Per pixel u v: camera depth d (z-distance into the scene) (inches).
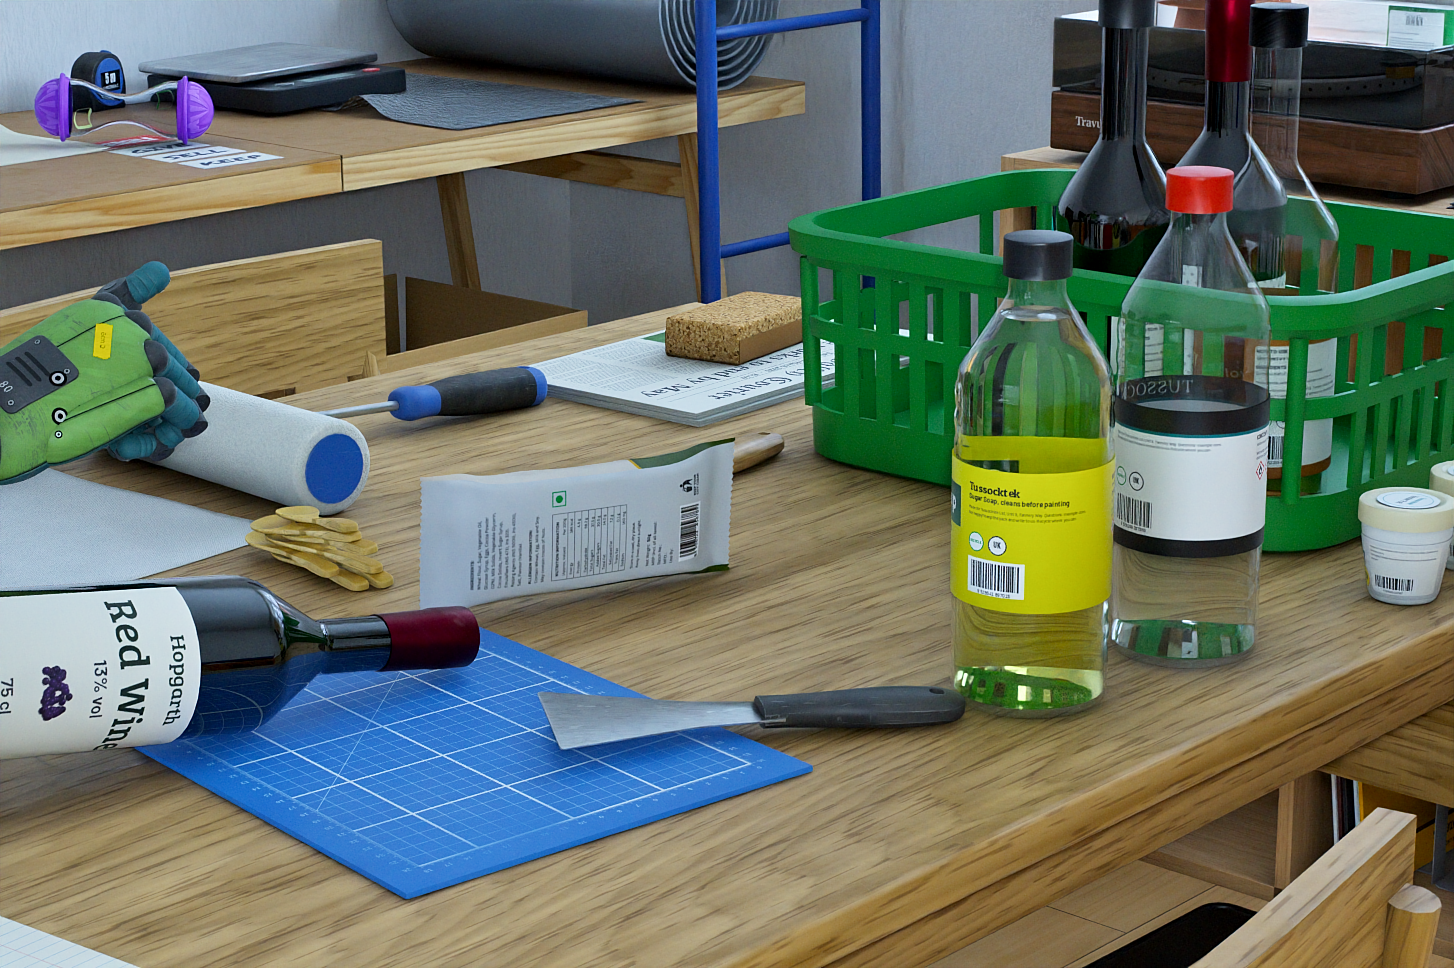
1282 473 63.44
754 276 155.05
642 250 160.42
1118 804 51.62
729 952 44.52
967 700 55.34
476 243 158.90
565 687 55.81
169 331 85.84
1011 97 140.98
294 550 63.84
